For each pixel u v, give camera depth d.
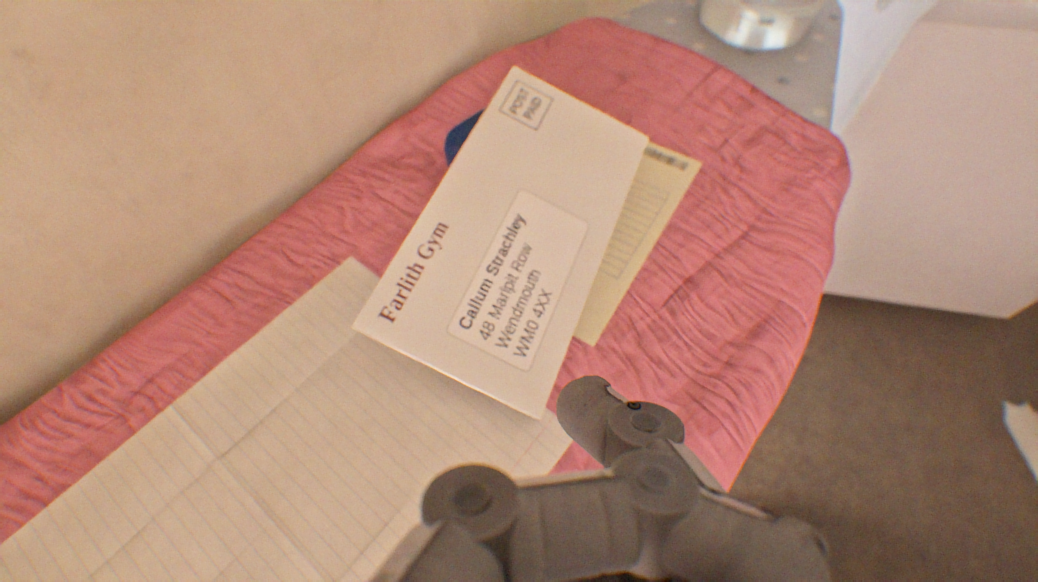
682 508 0.091
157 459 0.278
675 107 0.430
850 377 1.233
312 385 0.300
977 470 1.117
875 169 0.957
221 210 0.363
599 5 0.634
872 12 0.862
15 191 0.262
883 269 1.177
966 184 0.949
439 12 0.429
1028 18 0.690
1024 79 0.777
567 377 0.302
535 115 0.360
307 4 0.333
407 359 0.308
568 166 0.350
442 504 0.090
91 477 0.273
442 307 0.288
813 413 1.186
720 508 0.091
